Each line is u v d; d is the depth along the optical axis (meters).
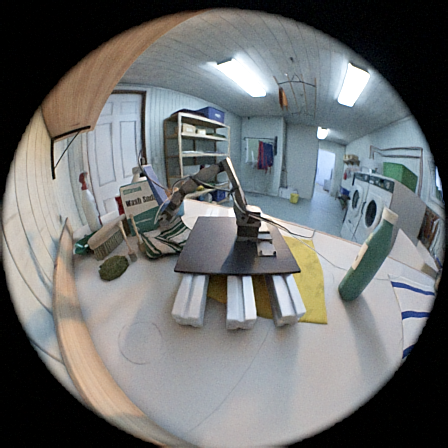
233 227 0.357
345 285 0.185
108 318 0.157
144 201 0.381
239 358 0.133
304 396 0.058
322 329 0.149
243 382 0.100
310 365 0.102
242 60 0.738
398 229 0.569
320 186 7.326
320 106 1.513
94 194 1.285
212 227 0.357
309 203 3.718
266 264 0.236
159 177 2.072
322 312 0.176
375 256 0.124
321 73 0.537
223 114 2.268
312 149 3.301
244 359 0.131
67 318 0.077
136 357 0.114
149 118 1.454
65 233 0.273
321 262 0.292
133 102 1.145
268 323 0.180
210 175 0.244
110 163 1.346
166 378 0.097
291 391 0.073
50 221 0.171
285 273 0.219
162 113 1.582
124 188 0.328
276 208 3.184
